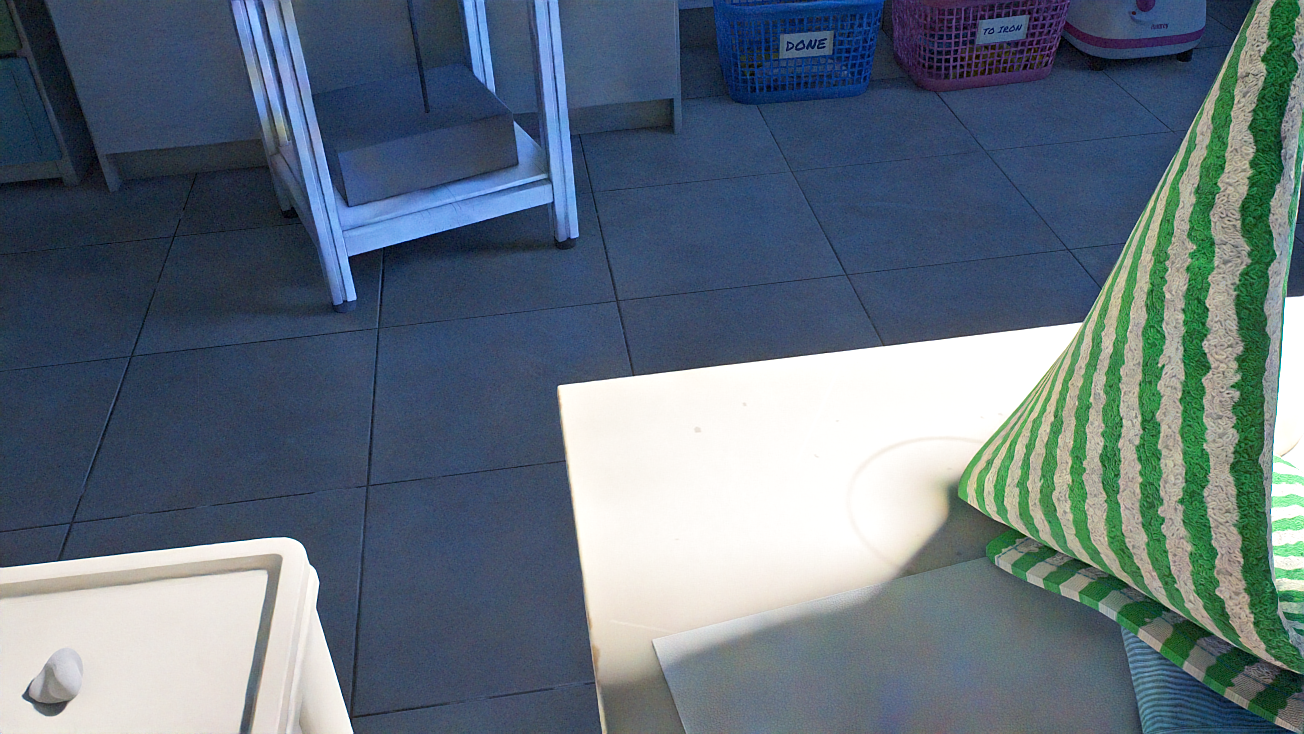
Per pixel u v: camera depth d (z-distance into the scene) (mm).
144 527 1634
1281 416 488
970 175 2356
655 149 2506
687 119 2619
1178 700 378
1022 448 430
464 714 1360
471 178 2105
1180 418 356
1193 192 355
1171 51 2702
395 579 1535
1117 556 386
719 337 1942
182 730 380
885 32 2984
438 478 1690
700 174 2407
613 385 545
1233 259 343
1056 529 409
